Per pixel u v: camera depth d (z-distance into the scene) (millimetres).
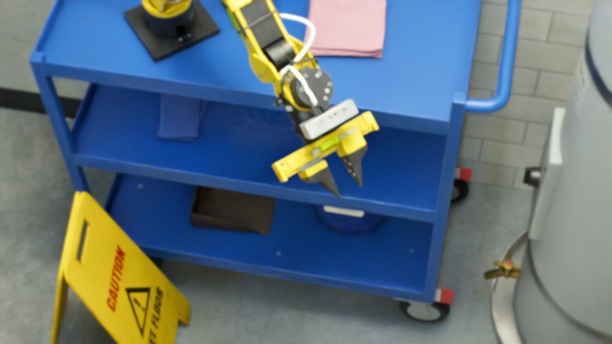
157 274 2586
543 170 2231
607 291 2208
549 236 2286
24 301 2794
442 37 2125
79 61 2116
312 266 2613
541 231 2336
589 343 2402
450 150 2044
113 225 2387
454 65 2085
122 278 2401
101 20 2174
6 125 3112
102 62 2112
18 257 2867
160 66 2103
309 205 2710
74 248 2203
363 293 2782
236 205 2707
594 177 1997
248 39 1763
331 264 2615
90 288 2251
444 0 2179
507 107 2669
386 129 2388
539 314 2493
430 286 2492
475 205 2920
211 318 2754
